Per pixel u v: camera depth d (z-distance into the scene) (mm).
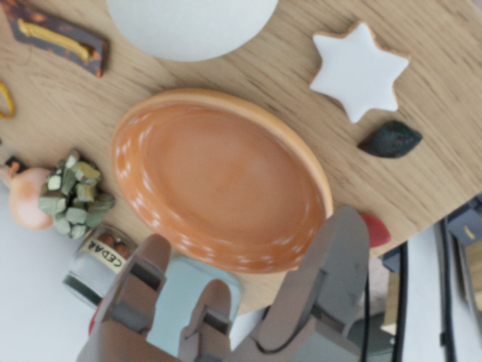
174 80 158
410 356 574
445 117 114
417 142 126
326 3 101
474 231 751
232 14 77
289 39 121
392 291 648
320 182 139
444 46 92
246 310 368
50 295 338
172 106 156
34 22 145
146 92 171
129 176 208
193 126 168
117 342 90
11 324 288
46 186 236
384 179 156
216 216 221
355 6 97
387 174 152
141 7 71
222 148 171
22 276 328
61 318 329
